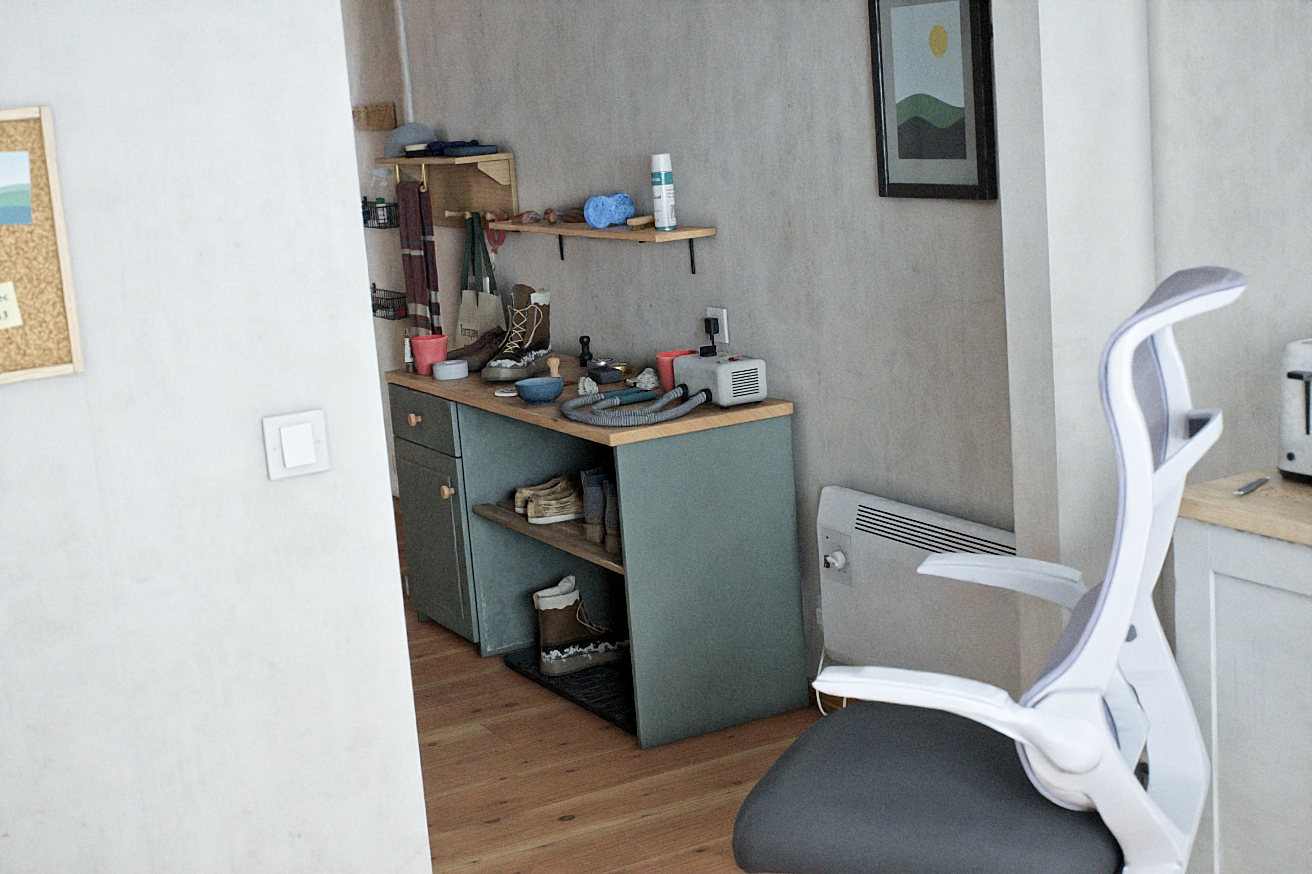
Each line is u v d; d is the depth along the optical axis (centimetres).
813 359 428.1
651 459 419.9
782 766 254.9
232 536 254.4
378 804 269.8
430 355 521.2
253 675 258.4
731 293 455.7
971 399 378.7
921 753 249.7
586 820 390.4
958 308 377.7
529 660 501.0
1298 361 257.5
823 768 249.6
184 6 242.0
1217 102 307.6
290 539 258.4
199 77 244.2
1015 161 318.9
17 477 239.8
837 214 410.3
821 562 423.3
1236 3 300.5
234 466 253.3
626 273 502.5
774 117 426.4
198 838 257.6
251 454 254.2
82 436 243.1
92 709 248.3
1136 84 319.5
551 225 505.9
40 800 246.5
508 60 546.7
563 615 483.1
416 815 272.9
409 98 616.8
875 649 409.4
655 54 469.9
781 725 437.5
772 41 422.1
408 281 605.3
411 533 535.3
